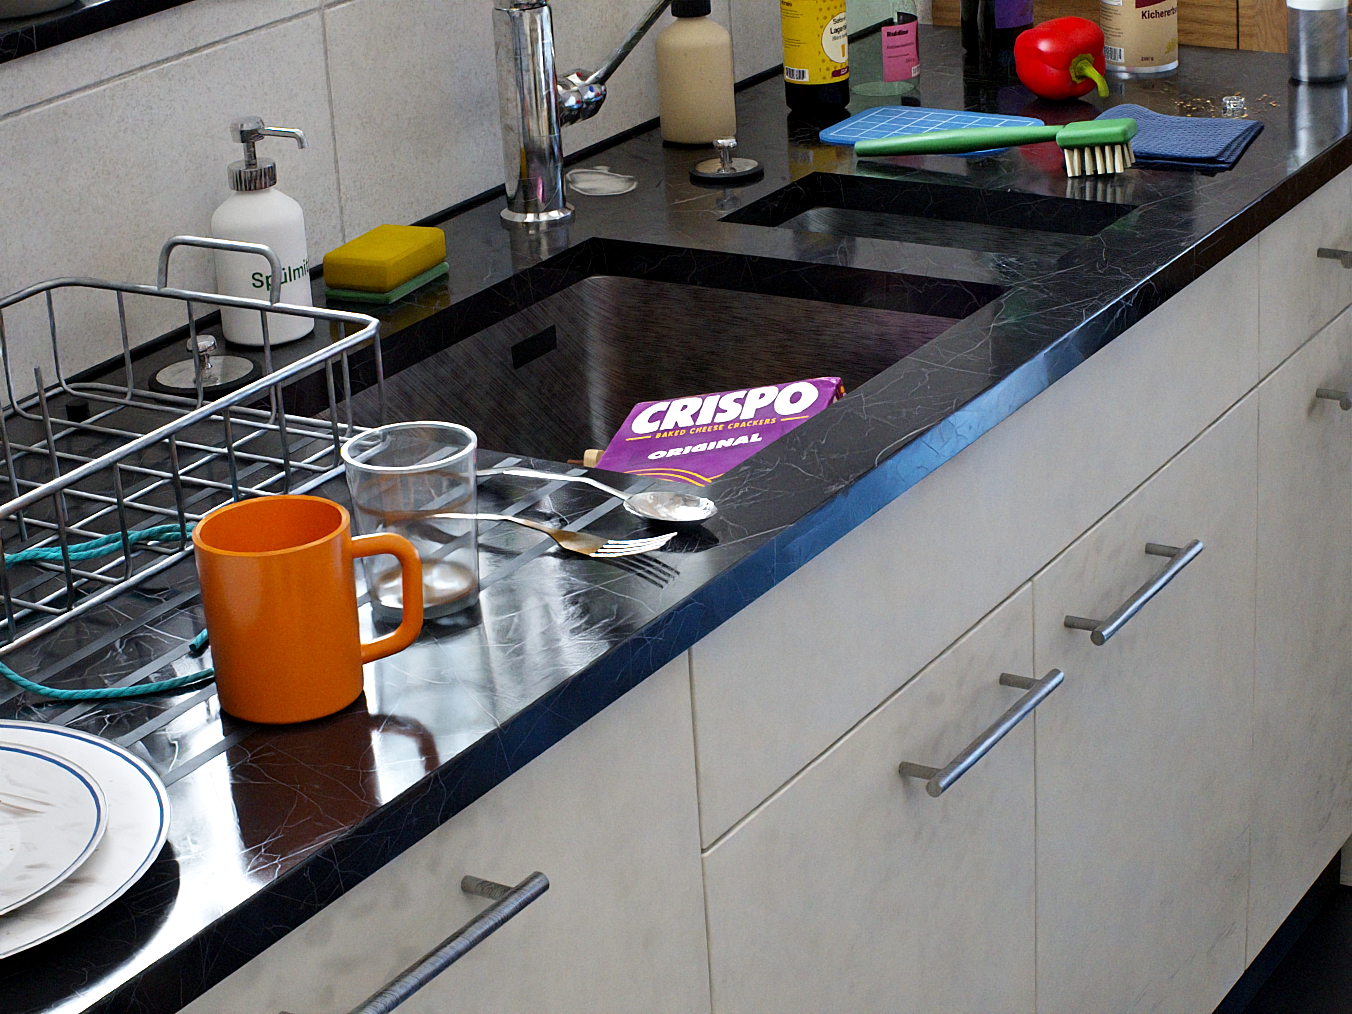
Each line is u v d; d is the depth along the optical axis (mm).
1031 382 1893
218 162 2082
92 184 1970
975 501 1897
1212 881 2426
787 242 2184
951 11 3022
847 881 1815
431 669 1481
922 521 1833
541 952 1514
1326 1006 2754
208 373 1945
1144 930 2298
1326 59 2576
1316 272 2438
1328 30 2566
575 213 2304
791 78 2563
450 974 1443
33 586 1624
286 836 1313
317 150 2179
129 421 1891
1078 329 1949
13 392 1932
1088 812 2152
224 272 2010
